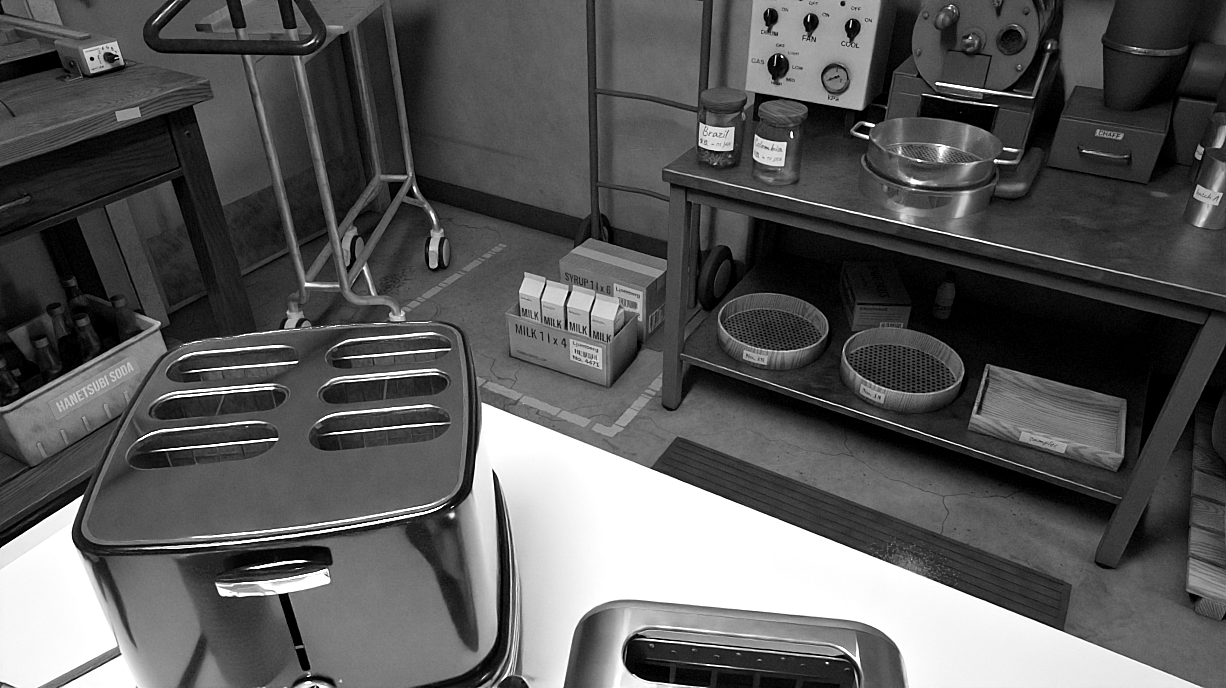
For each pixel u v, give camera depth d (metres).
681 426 2.190
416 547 0.567
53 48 1.677
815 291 2.398
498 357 2.445
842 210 1.684
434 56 2.972
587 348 2.282
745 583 0.804
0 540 1.873
